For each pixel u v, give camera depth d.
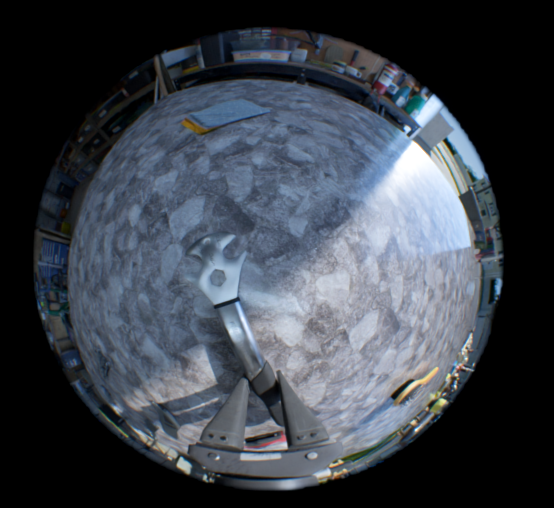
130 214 0.141
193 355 0.128
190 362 0.127
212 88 0.186
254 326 0.135
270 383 0.105
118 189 0.145
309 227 0.148
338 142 0.166
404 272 0.148
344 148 0.165
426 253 0.155
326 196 0.152
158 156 0.152
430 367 0.130
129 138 0.160
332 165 0.159
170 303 0.133
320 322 0.138
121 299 0.129
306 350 0.134
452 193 0.204
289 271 0.142
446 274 0.155
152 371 0.120
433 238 0.160
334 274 0.144
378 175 0.163
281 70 0.259
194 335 0.131
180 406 0.114
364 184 0.158
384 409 0.118
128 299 0.130
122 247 0.136
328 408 0.124
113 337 0.119
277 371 0.123
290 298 0.140
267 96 0.179
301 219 0.148
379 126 0.190
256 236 0.144
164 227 0.141
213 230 0.143
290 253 0.144
